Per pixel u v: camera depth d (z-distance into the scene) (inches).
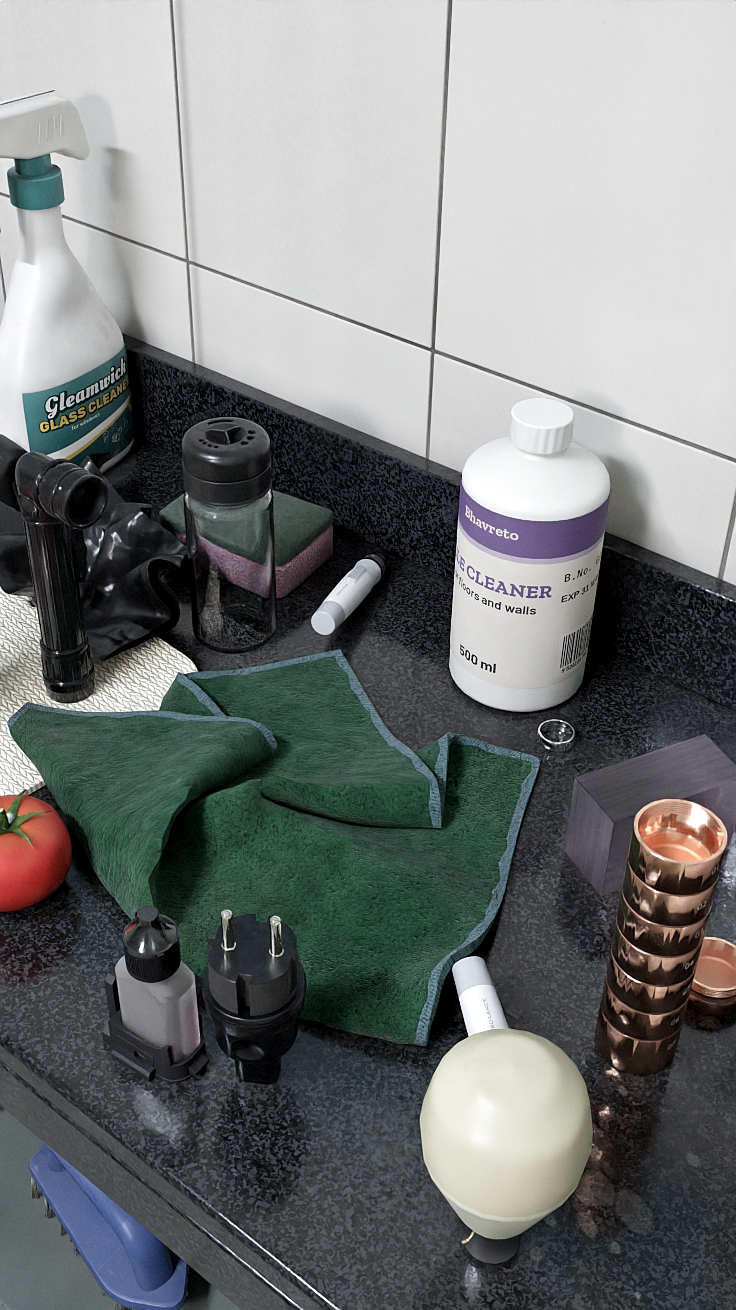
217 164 34.18
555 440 27.86
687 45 25.38
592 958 25.71
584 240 28.66
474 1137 18.41
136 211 36.83
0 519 34.45
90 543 34.09
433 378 33.02
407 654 32.70
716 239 26.81
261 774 29.14
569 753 30.08
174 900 26.19
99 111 35.94
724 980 25.22
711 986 25.11
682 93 25.87
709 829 21.56
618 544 31.42
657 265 27.87
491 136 28.90
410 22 28.83
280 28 31.02
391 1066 23.82
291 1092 23.40
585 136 27.54
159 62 33.81
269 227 34.07
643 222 27.62
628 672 32.28
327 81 30.89
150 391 39.08
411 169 30.57
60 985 25.07
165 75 33.88
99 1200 38.10
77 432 37.21
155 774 27.67
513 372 31.43
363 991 24.40
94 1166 24.09
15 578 33.09
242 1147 22.58
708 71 25.36
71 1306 39.08
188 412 38.45
